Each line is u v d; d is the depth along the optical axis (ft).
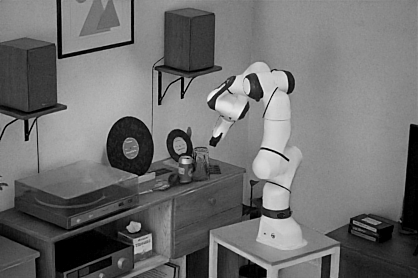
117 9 16.609
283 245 14.911
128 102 17.282
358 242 17.055
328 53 18.218
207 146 18.996
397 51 17.319
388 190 18.018
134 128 16.988
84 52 16.269
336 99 18.315
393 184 17.926
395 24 17.235
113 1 16.509
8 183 15.791
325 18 18.103
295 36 18.597
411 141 16.558
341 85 18.185
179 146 17.727
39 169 16.181
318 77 18.464
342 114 18.301
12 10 15.155
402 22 17.143
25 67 14.681
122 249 16.051
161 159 18.169
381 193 18.125
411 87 17.293
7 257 14.630
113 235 17.554
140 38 17.167
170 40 17.364
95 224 15.356
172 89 17.991
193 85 18.363
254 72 15.043
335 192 18.760
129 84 17.209
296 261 14.726
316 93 18.566
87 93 16.572
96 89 16.695
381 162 17.989
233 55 18.981
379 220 17.298
